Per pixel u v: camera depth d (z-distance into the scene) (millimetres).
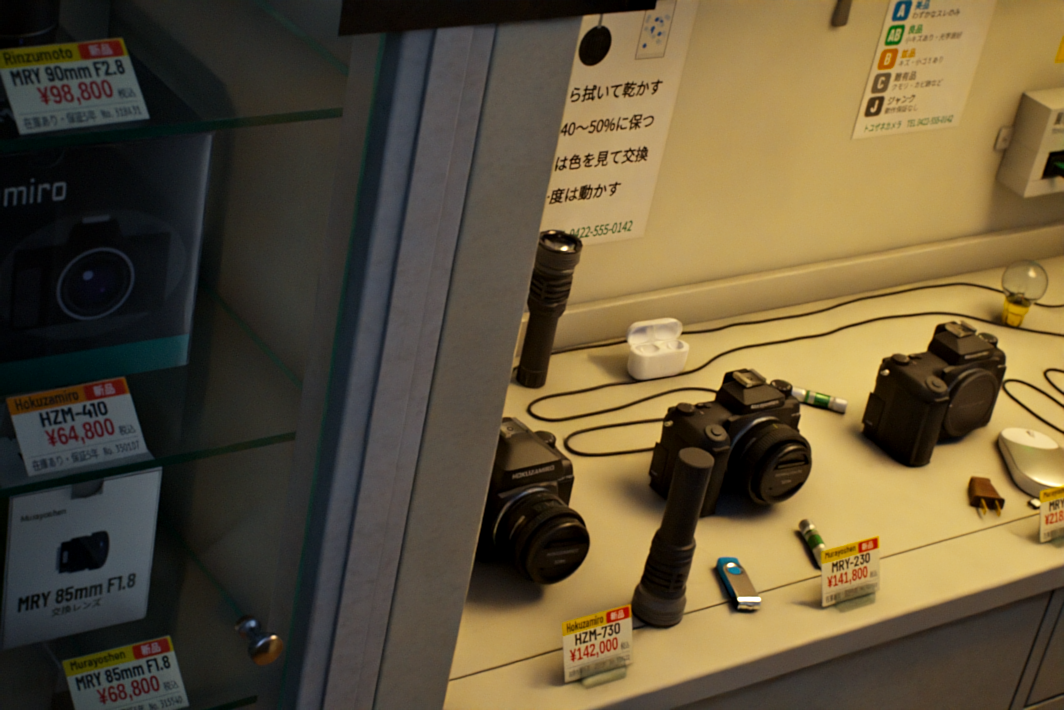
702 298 2023
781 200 2034
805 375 1985
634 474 1782
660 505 1747
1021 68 2137
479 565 1629
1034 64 2146
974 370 1891
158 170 1261
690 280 2019
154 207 1273
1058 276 2277
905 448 1865
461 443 1310
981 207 2218
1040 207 2277
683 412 1727
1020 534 1805
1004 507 1839
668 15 1825
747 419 1748
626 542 1691
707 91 1901
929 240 2197
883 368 1872
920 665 1760
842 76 1992
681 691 1556
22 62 1108
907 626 1688
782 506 1778
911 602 1687
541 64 1188
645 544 1693
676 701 1559
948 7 2025
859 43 1982
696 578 1664
